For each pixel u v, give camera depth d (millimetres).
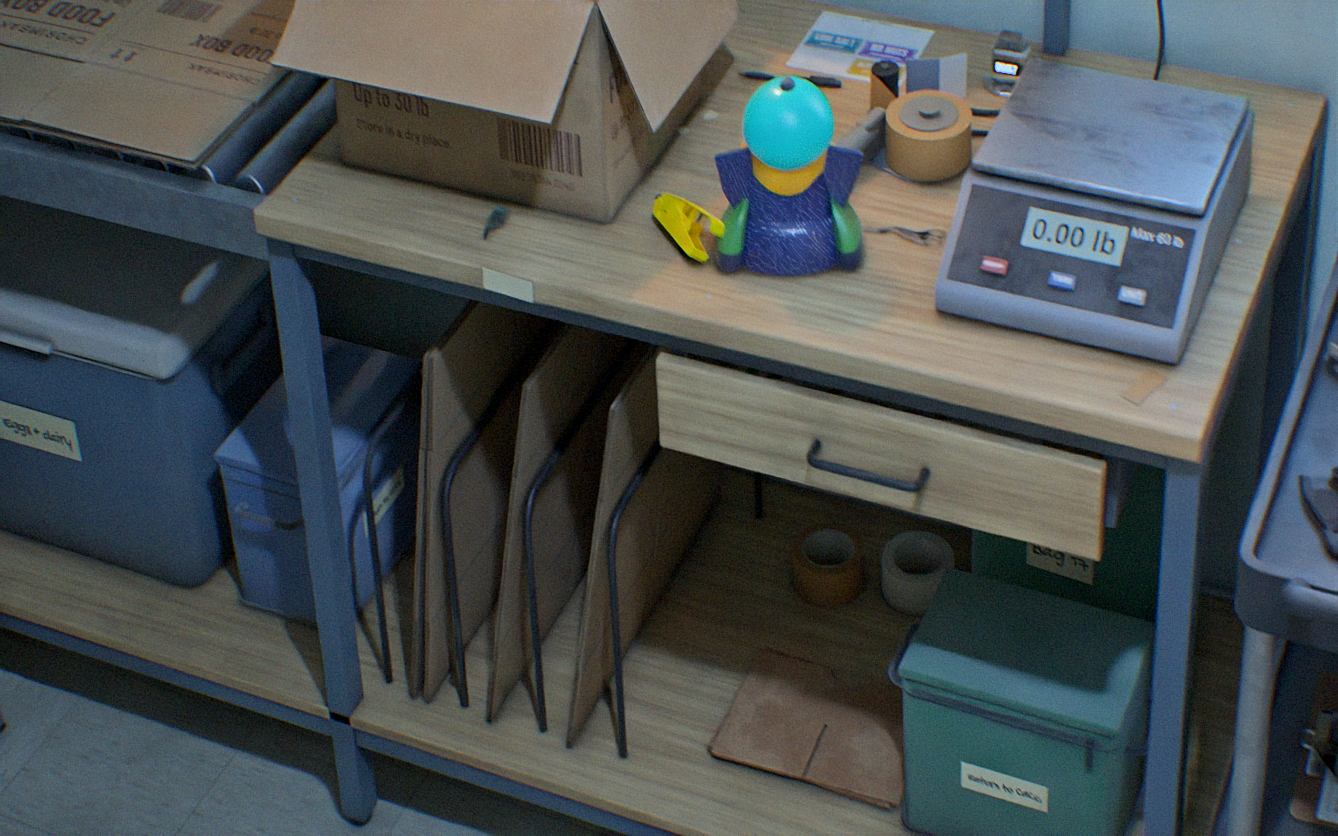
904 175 3049
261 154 3189
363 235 3027
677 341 2910
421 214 3057
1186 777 3279
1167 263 2744
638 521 3361
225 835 3570
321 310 4150
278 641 3593
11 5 3520
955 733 3121
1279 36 3181
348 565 3577
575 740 3399
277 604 3631
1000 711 3071
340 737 3493
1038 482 2747
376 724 3448
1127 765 3112
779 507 3766
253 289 3691
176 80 3330
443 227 3031
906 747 3175
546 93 2834
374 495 3617
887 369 2764
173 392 3531
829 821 3254
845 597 3583
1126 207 2788
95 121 3256
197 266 3635
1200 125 2882
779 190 2875
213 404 3630
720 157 2885
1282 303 3248
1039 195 2823
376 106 3094
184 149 3191
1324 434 2652
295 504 3513
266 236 3095
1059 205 2810
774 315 2845
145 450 3591
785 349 2815
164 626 3634
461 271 2978
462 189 3092
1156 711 2837
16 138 3286
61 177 3245
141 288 3598
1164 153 2839
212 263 3639
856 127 3065
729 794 3303
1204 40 3230
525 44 2875
